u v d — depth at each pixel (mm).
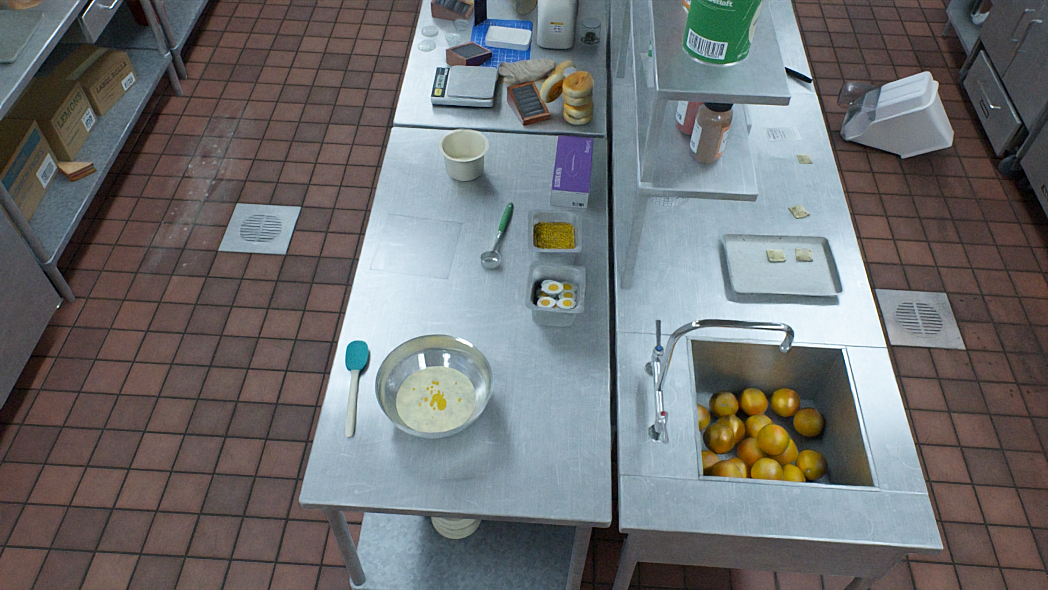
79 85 3678
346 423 2098
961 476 3046
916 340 3443
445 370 2197
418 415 2107
